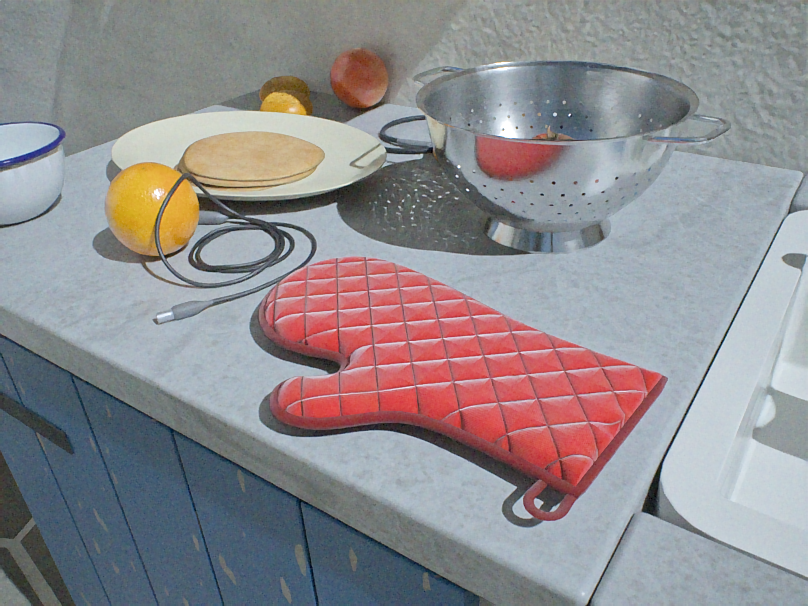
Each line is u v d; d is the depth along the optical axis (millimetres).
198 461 519
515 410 405
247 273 610
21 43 1521
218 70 1209
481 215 683
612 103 688
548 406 407
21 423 726
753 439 650
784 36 713
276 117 910
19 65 1567
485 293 568
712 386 462
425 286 527
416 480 398
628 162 533
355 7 990
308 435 433
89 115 1501
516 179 543
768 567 342
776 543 355
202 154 801
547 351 452
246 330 535
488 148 536
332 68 972
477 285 579
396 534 398
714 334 508
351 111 1002
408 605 440
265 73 1149
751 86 751
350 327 484
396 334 475
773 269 587
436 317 491
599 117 699
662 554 350
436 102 655
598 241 631
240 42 1149
